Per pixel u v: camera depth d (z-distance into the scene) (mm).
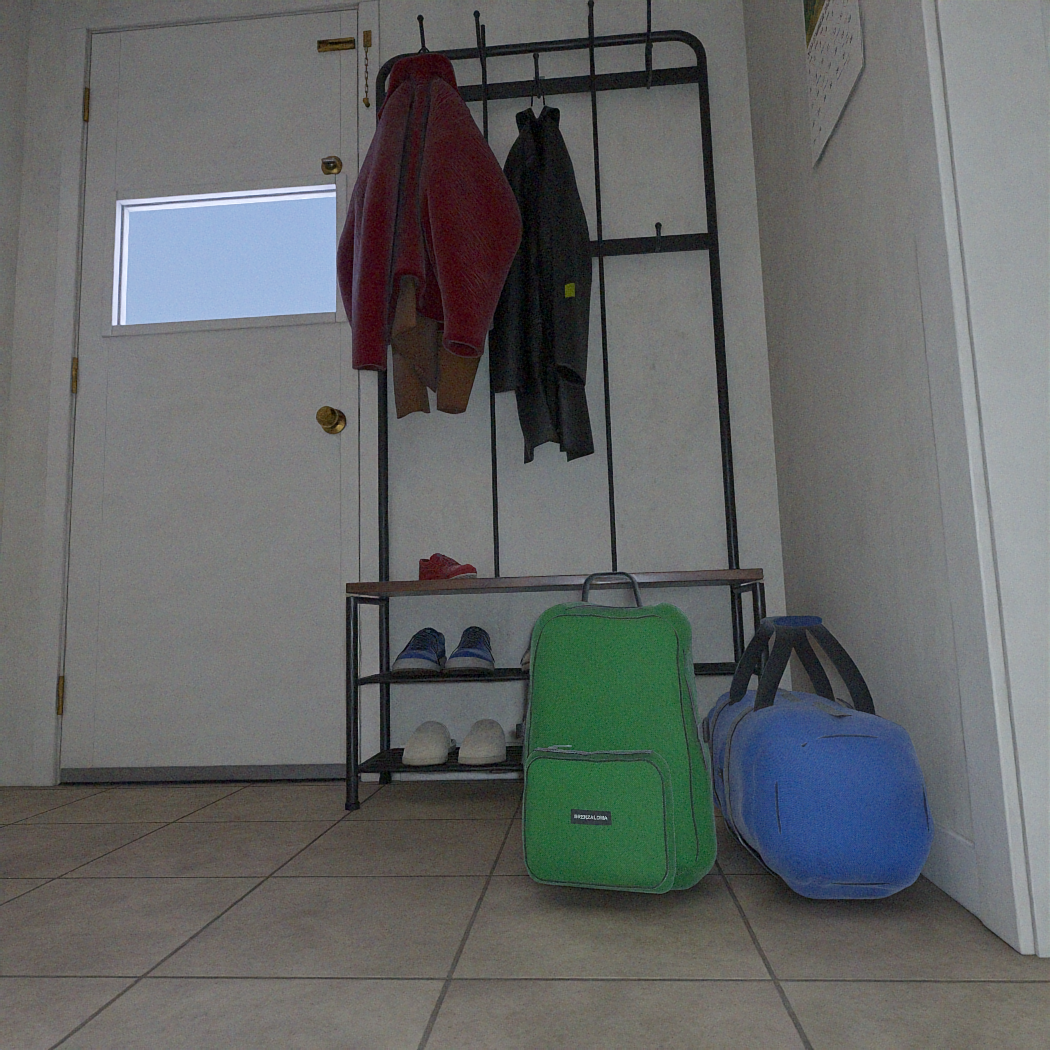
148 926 1000
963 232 936
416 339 1835
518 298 1846
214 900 1089
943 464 975
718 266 1944
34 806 1727
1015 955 840
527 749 1138
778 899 1026
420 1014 753
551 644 1138
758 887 1074
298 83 2151
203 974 855
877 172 1192
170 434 2055
